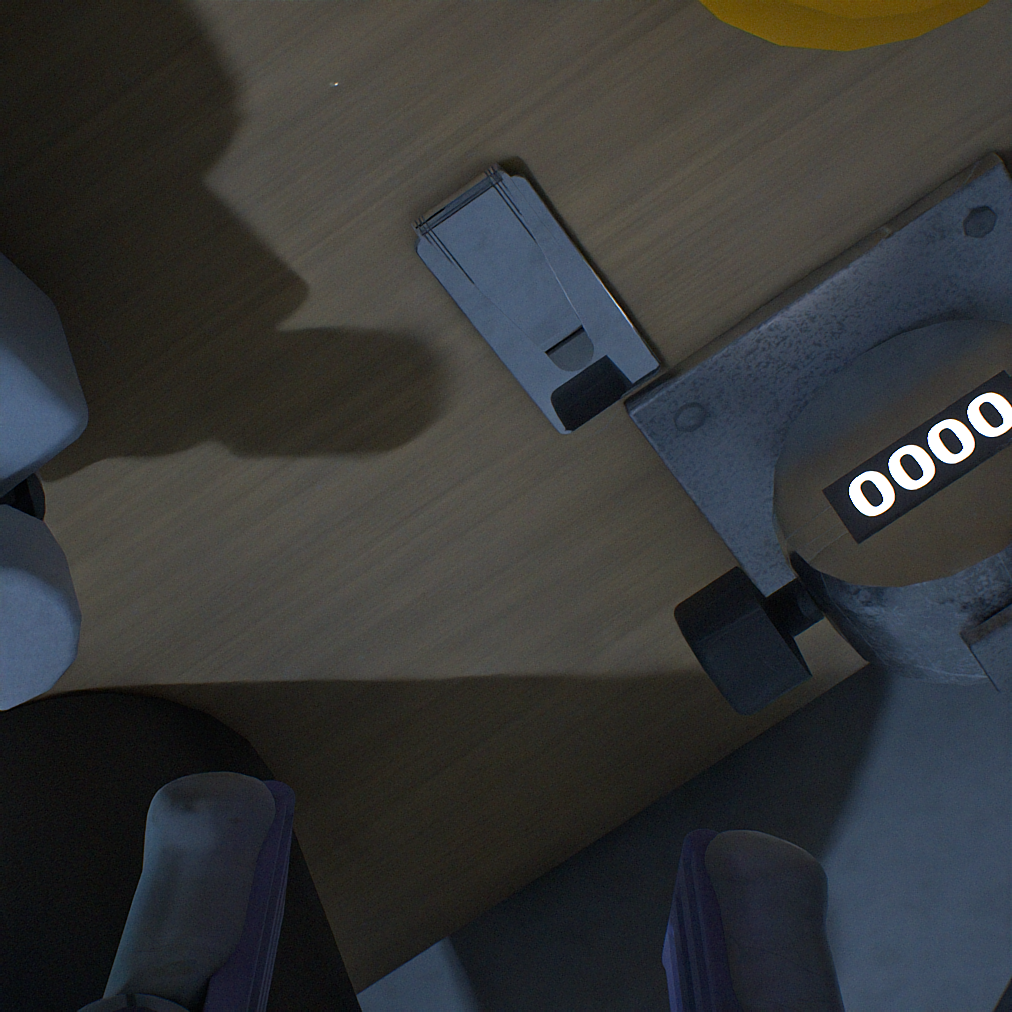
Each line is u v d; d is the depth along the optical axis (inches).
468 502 16.24
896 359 15.88
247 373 15.14
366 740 17.29
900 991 17.19
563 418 15.96
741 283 15.76
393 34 14.01
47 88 13.63
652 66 14.60
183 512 15.65
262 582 16.17
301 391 15.33
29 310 13.61
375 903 18.32
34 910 14.76
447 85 14.30
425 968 19.53
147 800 15.50
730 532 16.82
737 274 15.71
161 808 8.97
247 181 14.33
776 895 8.83
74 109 13.75
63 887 14.86
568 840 18.48
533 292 15.19
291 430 15.49
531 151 14.73
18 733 15.96
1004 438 14.98
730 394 16.08
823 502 15.47
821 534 15.32
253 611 16.30
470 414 15.80
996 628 14.55
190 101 13.91
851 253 15.75
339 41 13.94
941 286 16.02
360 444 15.71
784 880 8.91
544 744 17.80
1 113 13.64
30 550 12.85
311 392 15.36
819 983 8.48
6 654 12.84
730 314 15.89
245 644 16.45
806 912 8.83
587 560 16.84
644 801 18.45
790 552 15.43
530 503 16.39
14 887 14.95
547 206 15.00
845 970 17.52
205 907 8.46
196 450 15.38
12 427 13.19
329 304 15.00
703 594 15.78
